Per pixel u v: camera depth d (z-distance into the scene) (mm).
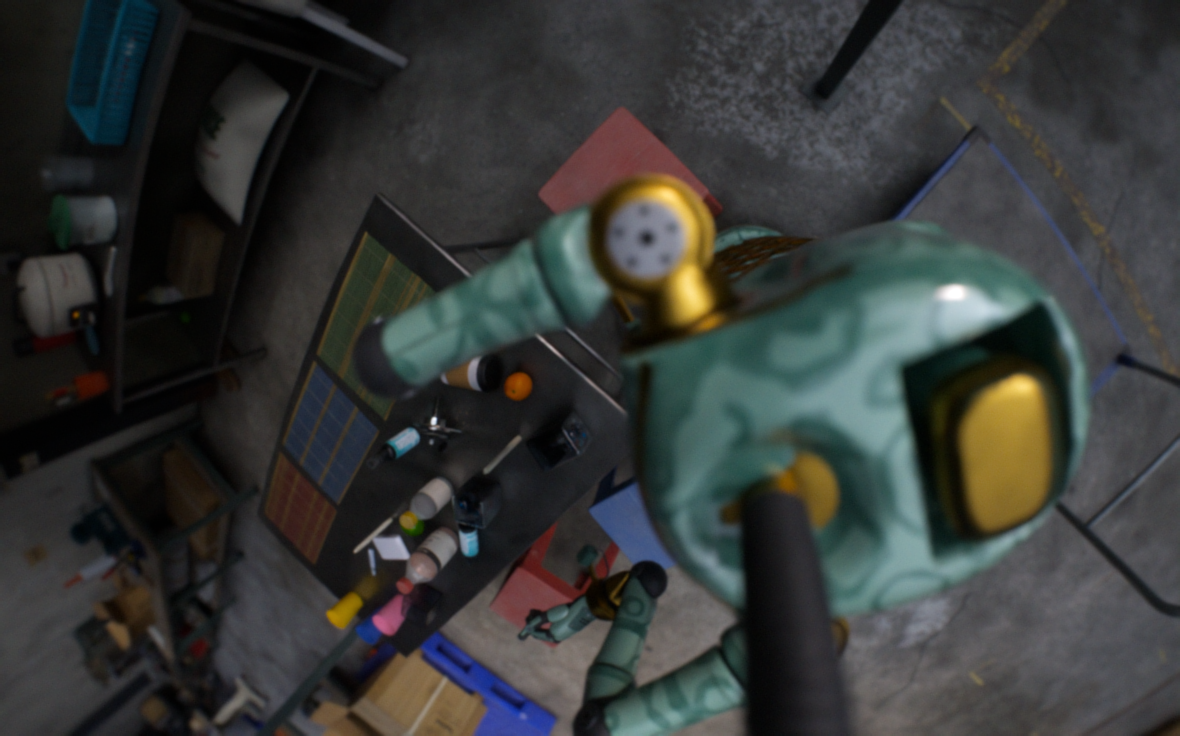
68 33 611
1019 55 877
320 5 1270
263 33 1092
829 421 226
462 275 769
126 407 1611
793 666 138
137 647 2498
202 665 4003
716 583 288
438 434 822
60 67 651
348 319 859
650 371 271
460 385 781
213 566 2565
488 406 842
